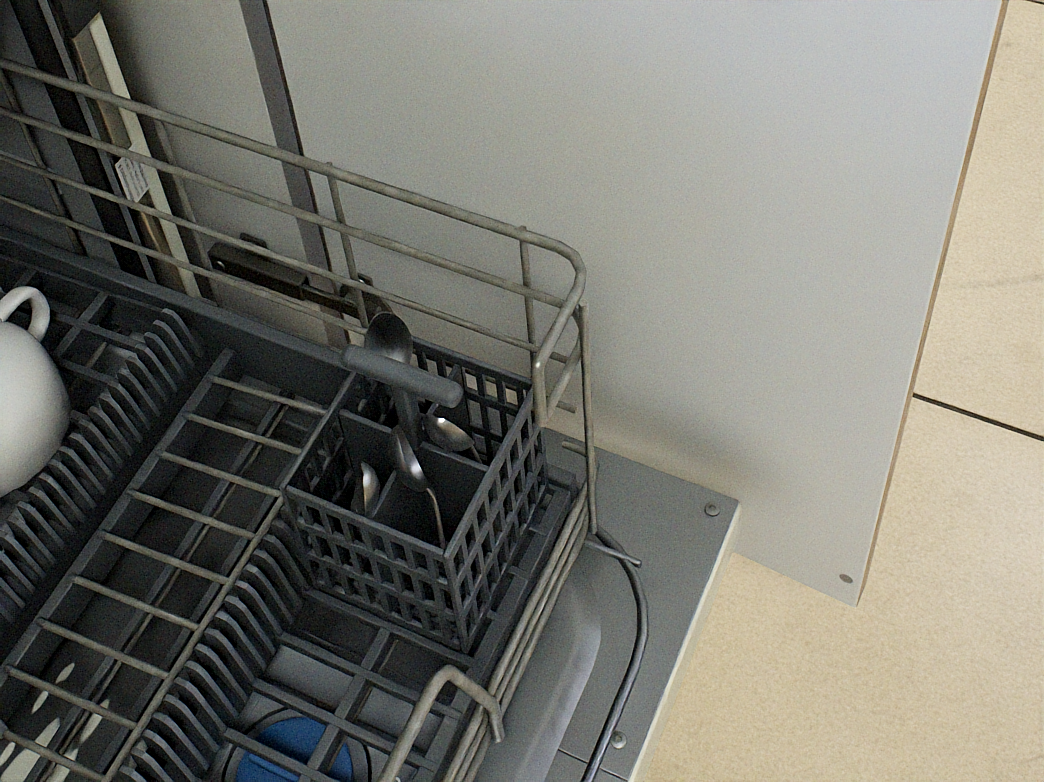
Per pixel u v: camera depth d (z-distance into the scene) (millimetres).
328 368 750
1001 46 1333
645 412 806
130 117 759
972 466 1047
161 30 785
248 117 807
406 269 832
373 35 697
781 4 552
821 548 809
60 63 707
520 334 817
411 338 679
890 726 926
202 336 789
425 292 839
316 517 674
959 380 1096
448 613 648
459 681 598
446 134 722
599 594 730
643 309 738
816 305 665
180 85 815
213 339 786
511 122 688
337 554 658
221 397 783
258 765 667
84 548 709
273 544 674
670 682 700
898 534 1014
